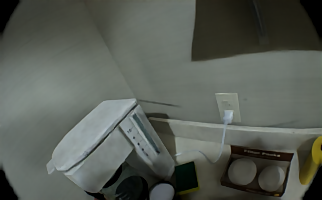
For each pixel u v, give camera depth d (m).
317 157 0.138
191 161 0.487
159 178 0.432
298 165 0.249
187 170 0.427
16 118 0.308
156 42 0.426
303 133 0.251
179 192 0.380
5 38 0.224
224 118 0.403
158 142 0.412
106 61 0.584
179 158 0.523
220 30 0.295
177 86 0.496
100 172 0.265
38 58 0.369
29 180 0.307
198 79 0.425
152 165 0.393
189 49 0.378
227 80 0.367
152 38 0.425
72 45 0.466
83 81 0.510
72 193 0.440
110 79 0.602
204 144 0.527
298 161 0.259
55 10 0.386
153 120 0.671
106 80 0.587
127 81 0.659
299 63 0.210
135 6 0.377
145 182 0.442
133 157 0.420
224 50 0.321
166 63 0.459
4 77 0.261
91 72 0.535
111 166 0.288
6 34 0.222
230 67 0.339
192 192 0.381
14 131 0.296
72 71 0.475
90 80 0.533
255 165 0.327
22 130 0.324
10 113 0.288
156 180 0.440
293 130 0.281
